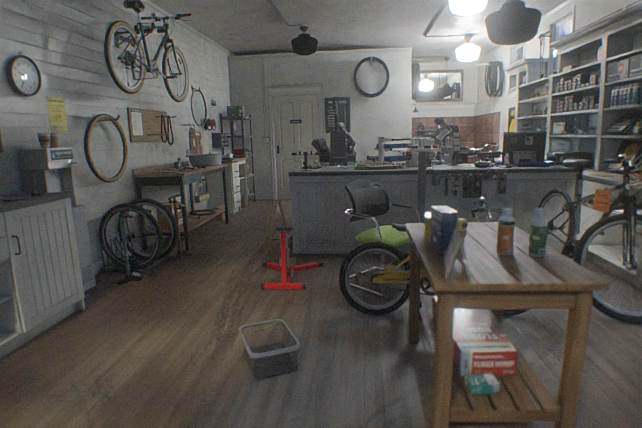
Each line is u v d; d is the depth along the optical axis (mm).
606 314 2569
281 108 7850
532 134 4193
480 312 2065
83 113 3662
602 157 4084
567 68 4720
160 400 1921
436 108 9486
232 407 1866
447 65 9328
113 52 4112
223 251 4528
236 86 7850
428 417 1758
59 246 2739
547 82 5626
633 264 2533
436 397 1513
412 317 2370
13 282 2358
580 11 4804
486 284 1372
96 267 3820
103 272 3866
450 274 1477
